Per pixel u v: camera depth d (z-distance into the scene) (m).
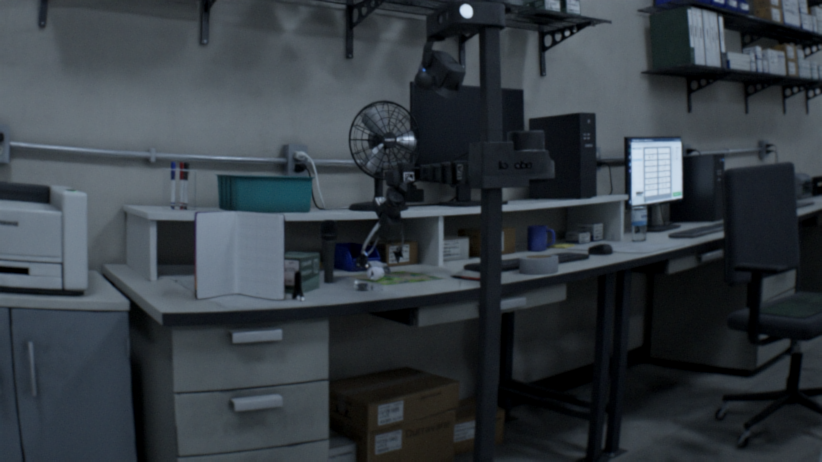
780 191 2.334
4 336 1.402
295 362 1.544
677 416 2.286
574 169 2.674
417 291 1.765
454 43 2.865
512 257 2.421
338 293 1.737
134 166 2.153
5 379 1.376
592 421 2.025
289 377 1.529
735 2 3.534
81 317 1.509
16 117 1.990
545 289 1.956
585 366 2.942
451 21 1.519
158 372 1.507
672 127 3.527
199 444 1.386
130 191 2.130
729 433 1.983
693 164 3.244
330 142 2.513
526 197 2.921
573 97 3.162
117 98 2.166
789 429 1.857
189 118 2.274
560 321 2.910
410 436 2.056
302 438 1.509
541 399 2.271
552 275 1.933
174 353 1.411
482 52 1.536
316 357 1.572
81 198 1.598
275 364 1.519
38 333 1.446
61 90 2.079
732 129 3.859
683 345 2.932
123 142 2.150
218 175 2.147
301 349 1.558
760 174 2.326
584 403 2.195
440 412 2.135
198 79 2.314
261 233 1.663
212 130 2.306
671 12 3.361
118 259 2.065
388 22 2.725
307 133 2.475
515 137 1.513
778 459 1.641
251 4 2.457
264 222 1.664
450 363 2.590
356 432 2.034
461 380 2.601
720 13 3.511
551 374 2.837
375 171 2.280
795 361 1.956
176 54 2.291
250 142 2.364
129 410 1.510
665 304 3.088
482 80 1.526
